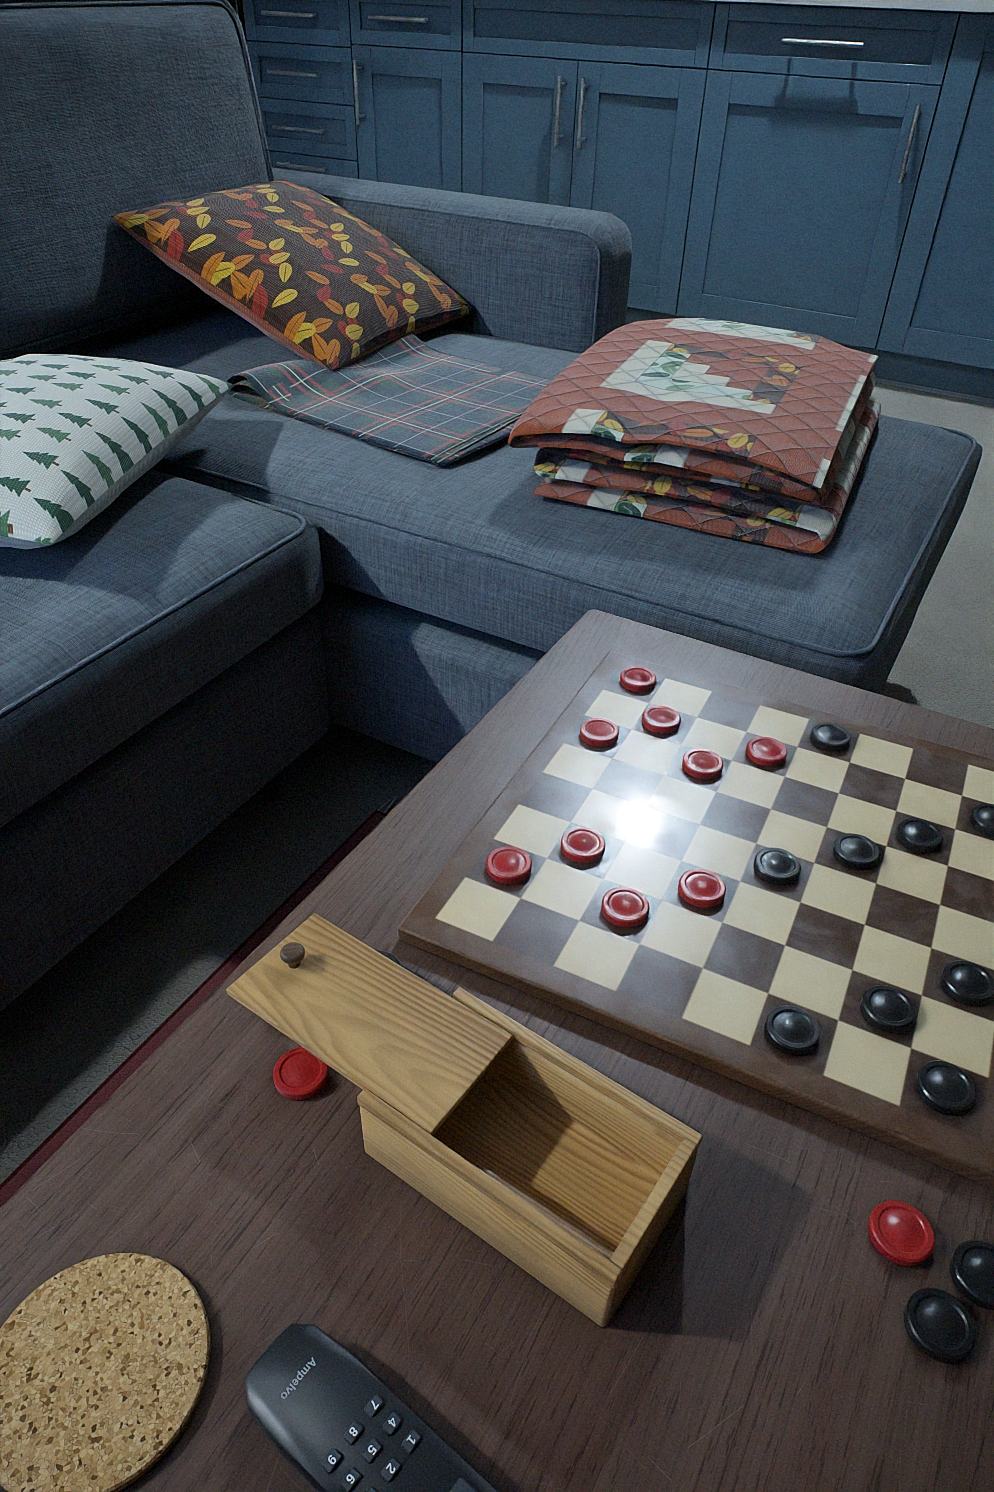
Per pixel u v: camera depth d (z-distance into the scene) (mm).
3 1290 470
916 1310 466
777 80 2563
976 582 1959
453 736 1277
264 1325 460
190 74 1551
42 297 1415
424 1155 482
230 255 1456
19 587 991
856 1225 503
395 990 549
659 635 939
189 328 1670
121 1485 407
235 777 1215
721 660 908
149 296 1582
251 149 1687
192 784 1146
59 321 1455
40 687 887
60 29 1360
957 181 2495
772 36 2524
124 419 1088
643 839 703
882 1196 515
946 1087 545
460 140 3053
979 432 2596
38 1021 1113
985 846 705
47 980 1157
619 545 1092
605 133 2844
